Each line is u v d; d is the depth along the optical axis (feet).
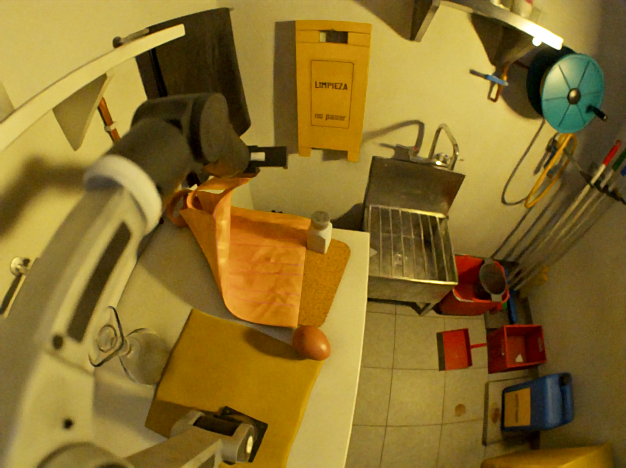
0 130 0.284
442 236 4.314
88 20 0.764
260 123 3.547
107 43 1.012
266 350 1.549
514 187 3.392
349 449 3.231
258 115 3.435
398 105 2.937
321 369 1.476
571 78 1.293
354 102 2.817
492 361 3.760
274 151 1.005
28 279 0.225
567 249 2.982
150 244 2.068
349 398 1.356
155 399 1.291
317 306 1.721
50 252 0.260
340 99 2.819
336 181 4.251
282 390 1.393
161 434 1.145
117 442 1.042
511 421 2.717
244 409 1.312
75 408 0.192
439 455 2.947
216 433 0.811
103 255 0.309
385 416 3.550
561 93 1.489
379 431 3.392
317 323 1.649
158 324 1.630
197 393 1.354
